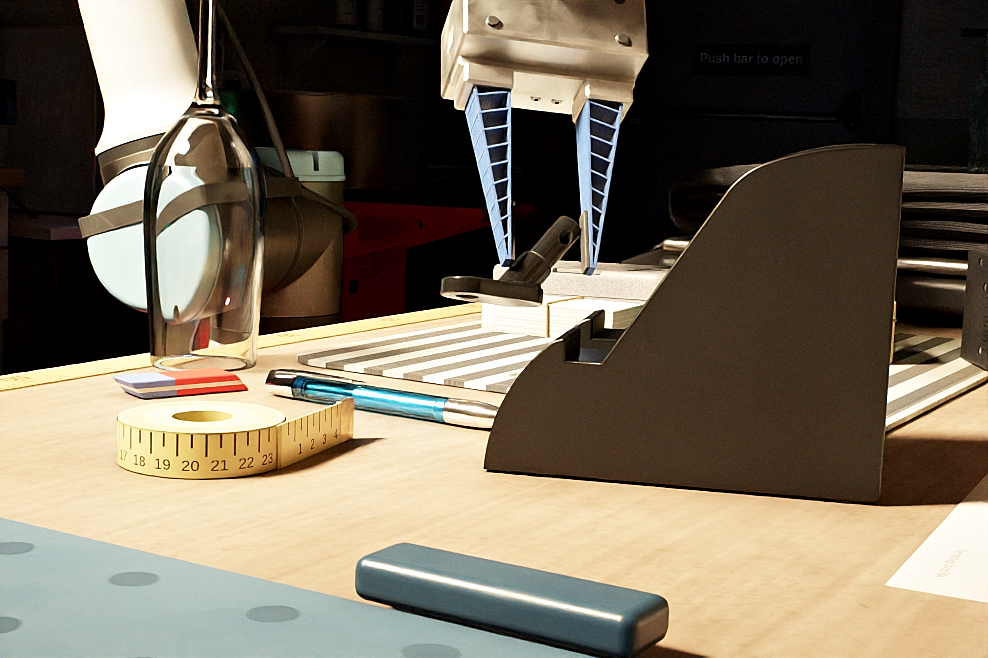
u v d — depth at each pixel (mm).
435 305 5396
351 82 4919
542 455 553
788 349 529
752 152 4951
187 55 953
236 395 692
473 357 807
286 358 801
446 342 858
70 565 410
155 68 938
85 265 4016
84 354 4045
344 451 585
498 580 374
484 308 919
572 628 358
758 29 4901
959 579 444
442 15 5267
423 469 560
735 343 533
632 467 546
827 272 523
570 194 5056
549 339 885
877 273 519
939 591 432
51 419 624
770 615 406
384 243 2925
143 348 4231
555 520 495
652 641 361
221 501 503
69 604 378
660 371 540
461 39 766
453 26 791
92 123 3391
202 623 368
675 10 5041
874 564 458
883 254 518
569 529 484
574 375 547
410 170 3026
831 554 467
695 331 535
